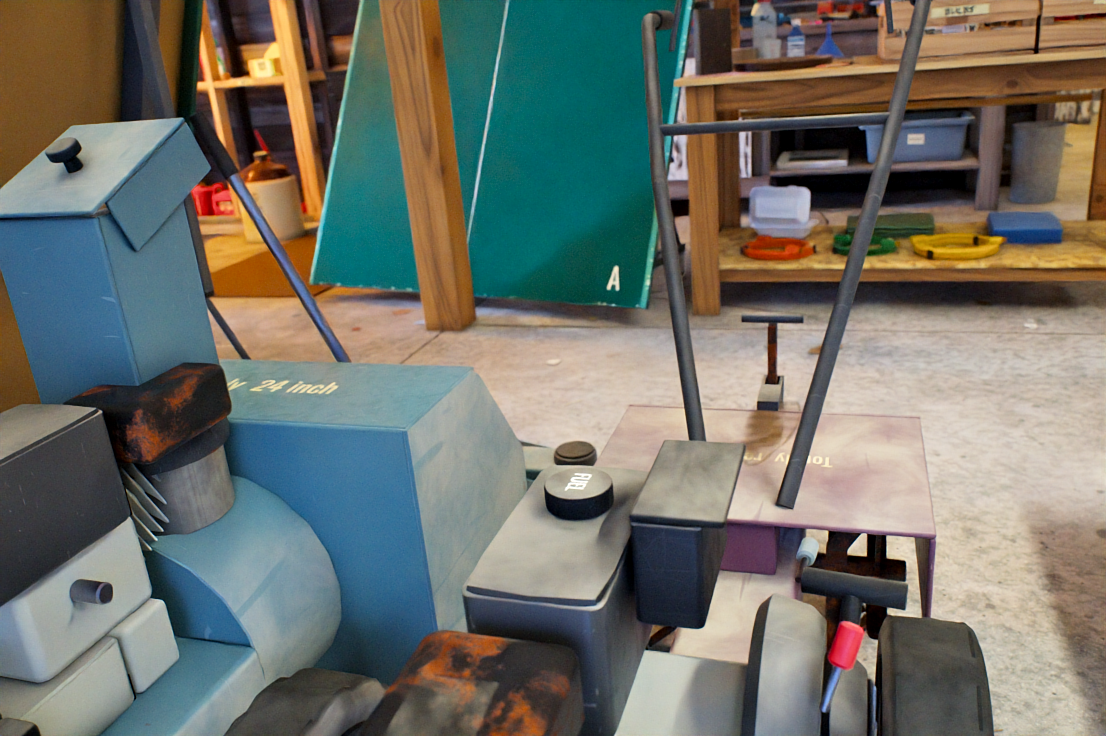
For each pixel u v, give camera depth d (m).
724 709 0.666
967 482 1.862
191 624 1.073
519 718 0.512
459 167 3.431
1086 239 2.951
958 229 3.231
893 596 0.703
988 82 2.618
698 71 2.911
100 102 1.775
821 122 1.330
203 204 6.009
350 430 1.126
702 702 0.675
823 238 3.277
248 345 3.215
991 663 1.348
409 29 2.829
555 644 0.578
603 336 2.969
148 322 0.997
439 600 1.200
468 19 3.514
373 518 1.165
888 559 1.295
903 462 1.246
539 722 0.512
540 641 0.611
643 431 1.416
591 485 0.704
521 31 3.382
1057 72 2.557
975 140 4.633
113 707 0.932
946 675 0.866
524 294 3.210
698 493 0.635
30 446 0.816
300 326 3.389
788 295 3.229
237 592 1.061
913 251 2.994
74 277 0.958
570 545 0.660
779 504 1.154
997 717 1.245
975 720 0.834
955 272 2.830
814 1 4.700
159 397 0.952
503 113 3.368
